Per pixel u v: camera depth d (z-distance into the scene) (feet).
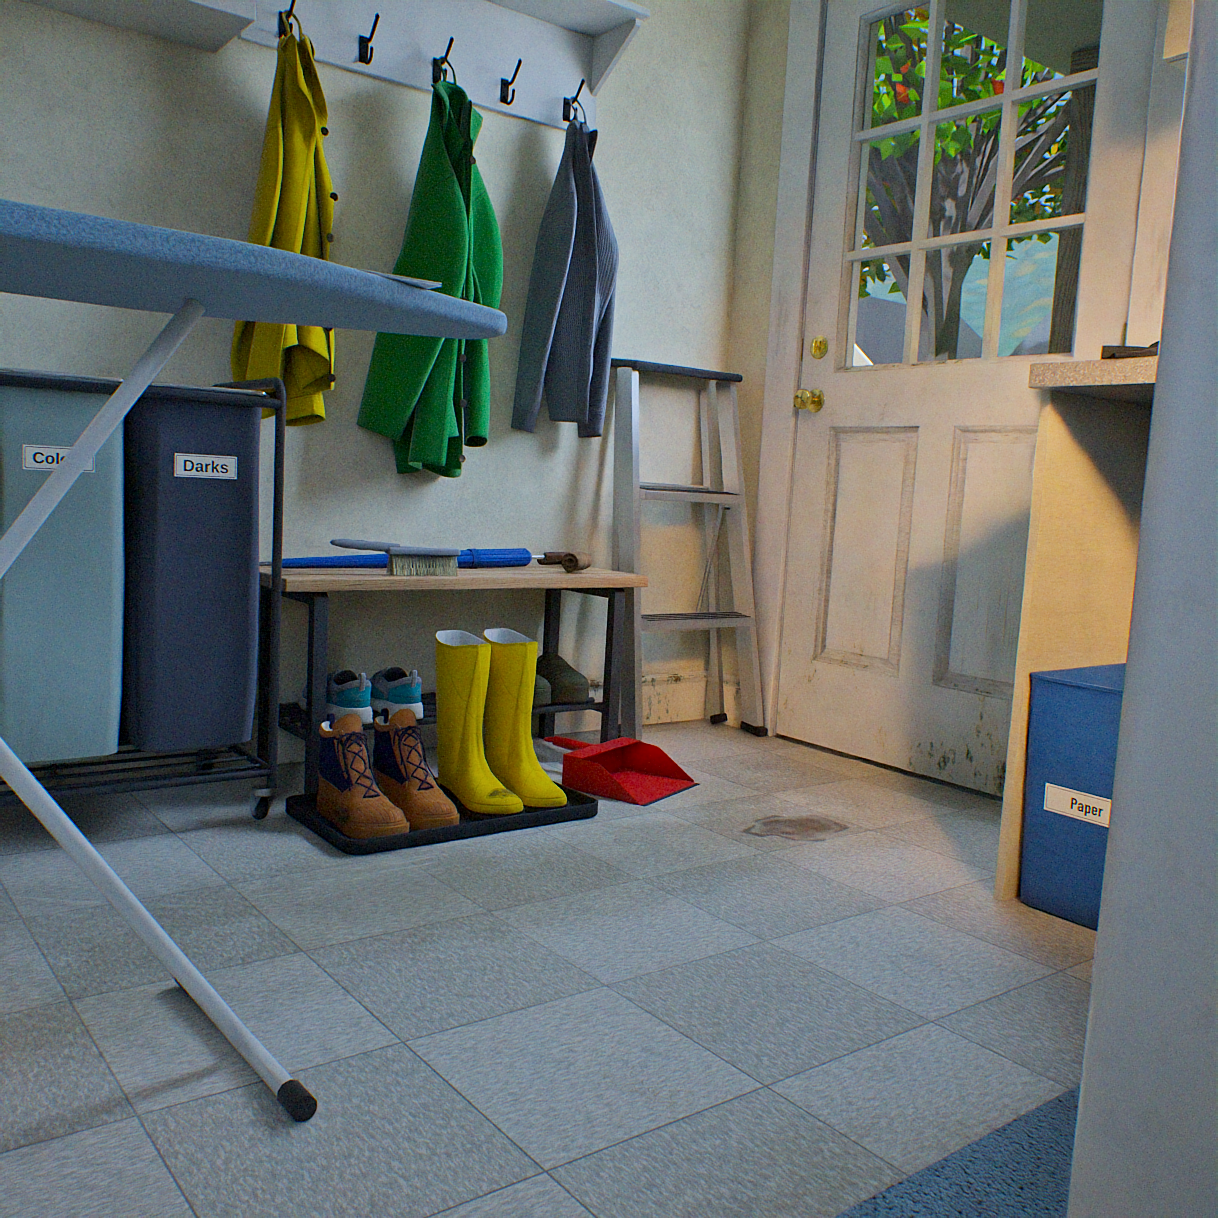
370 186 8.484
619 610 9.015
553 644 9.754
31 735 6.269
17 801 6.176
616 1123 3.968
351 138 8.351
